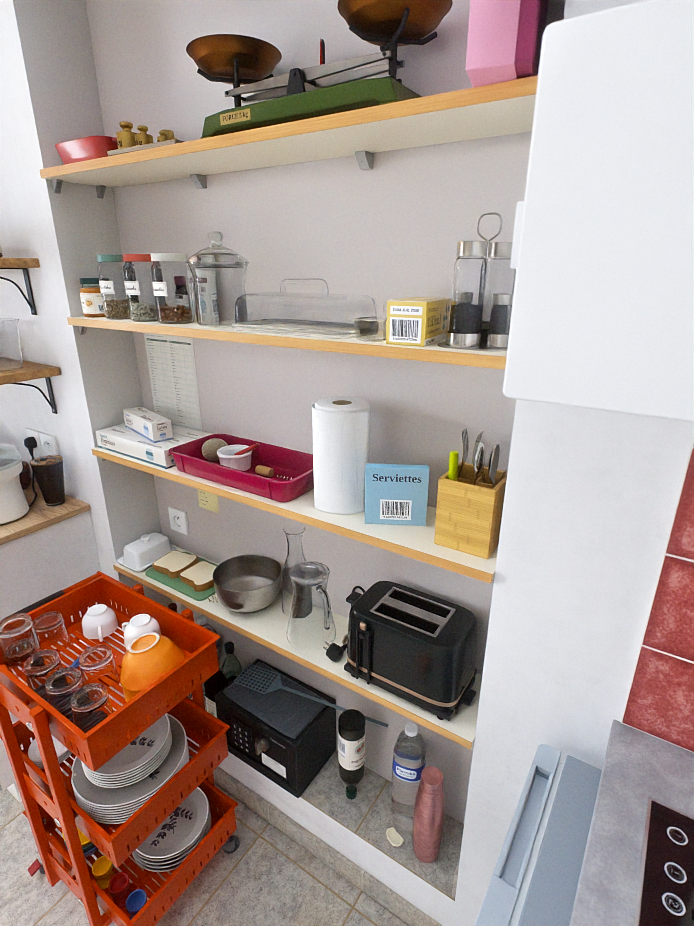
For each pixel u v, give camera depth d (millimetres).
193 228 1275
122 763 1200
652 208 508
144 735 1272
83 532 1631
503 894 670
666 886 612
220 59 918
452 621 1083
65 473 1651
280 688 1539
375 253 1027
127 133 1104
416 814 1244
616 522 752
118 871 1346
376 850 1327
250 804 1604
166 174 1191
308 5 953
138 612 1386
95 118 1322
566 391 604
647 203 509
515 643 909
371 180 987
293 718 1438
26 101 1206
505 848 723
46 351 1492
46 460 1560
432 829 1230
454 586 1162
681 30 459
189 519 1657
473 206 899
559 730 912
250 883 1421
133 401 1579
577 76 510
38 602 1359
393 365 1080
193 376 1438
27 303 1470
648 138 494
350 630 1140
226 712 1531
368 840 1337
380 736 1457
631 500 731
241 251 1213
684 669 753
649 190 505
